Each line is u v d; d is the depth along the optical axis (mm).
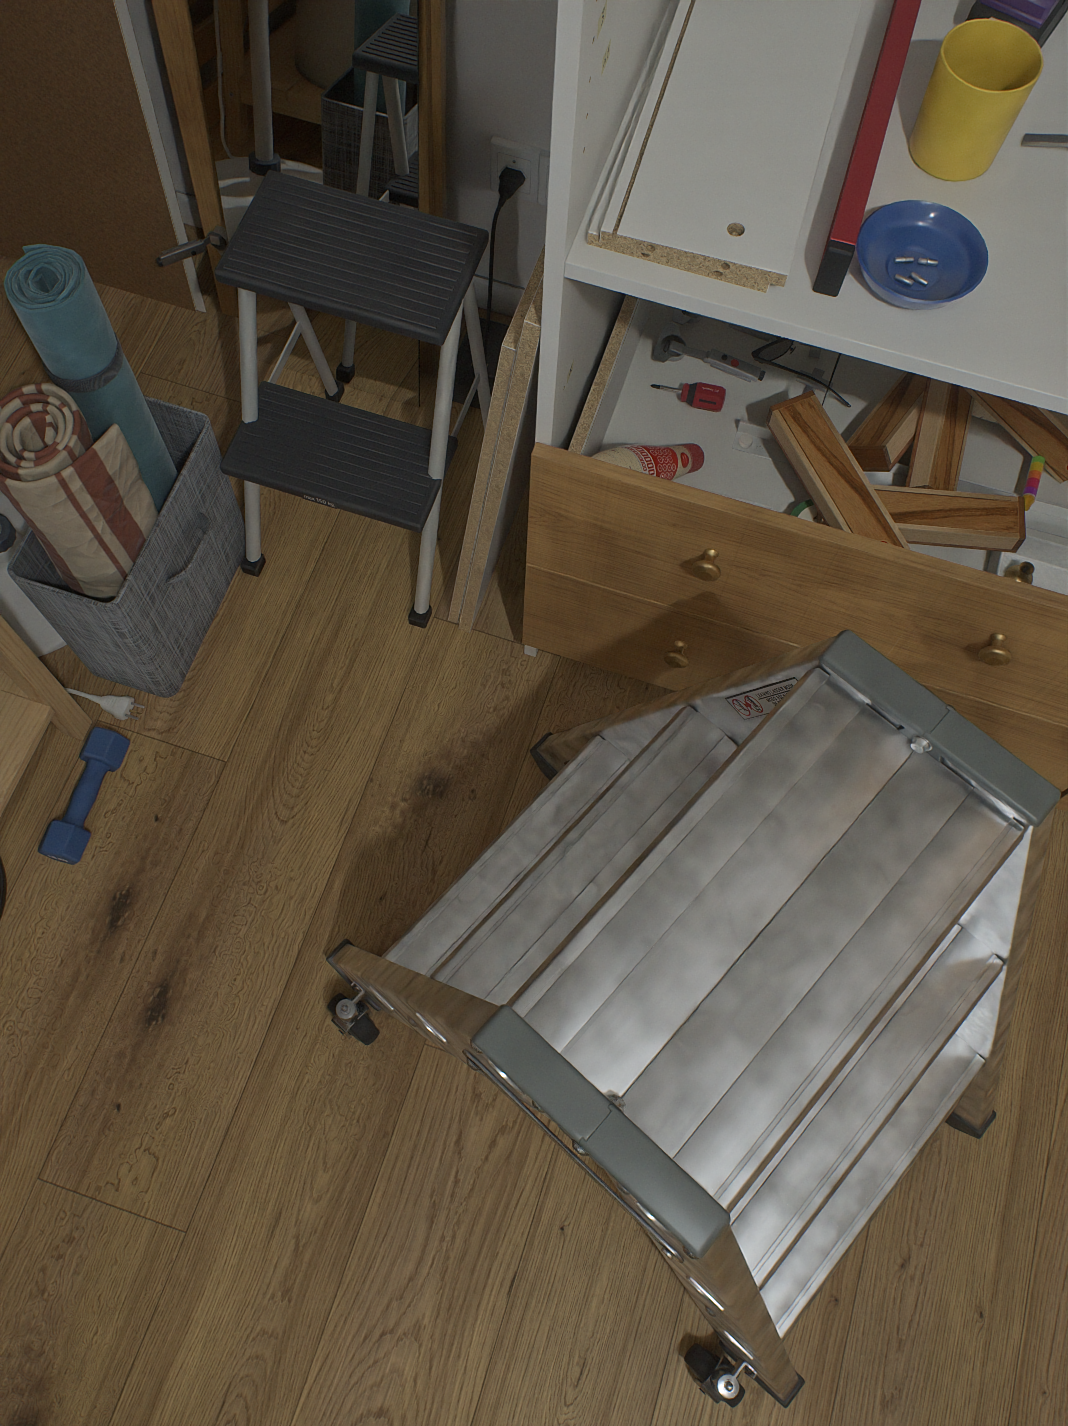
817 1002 834
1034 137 1067
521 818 1361
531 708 1726
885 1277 1459
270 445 1596
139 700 1718
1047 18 1075
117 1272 1443
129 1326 1422
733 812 884
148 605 1527
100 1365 1407
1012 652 1297
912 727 894
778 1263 979
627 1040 821
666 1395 1408
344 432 1604
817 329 993
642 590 1434
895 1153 1237
